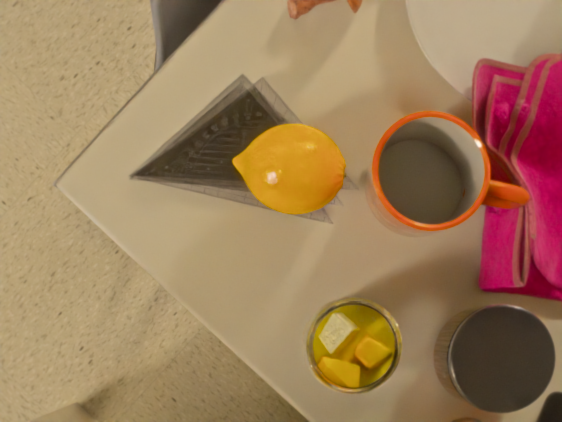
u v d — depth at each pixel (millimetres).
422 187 905
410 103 917
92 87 1676
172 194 910
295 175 841
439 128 853
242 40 920
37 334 1646
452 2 916
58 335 1647
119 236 907
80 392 1640
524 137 892
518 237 866
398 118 916
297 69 918
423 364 900
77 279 1653
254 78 918
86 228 1659
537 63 896
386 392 898
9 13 1685
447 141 878
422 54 920
